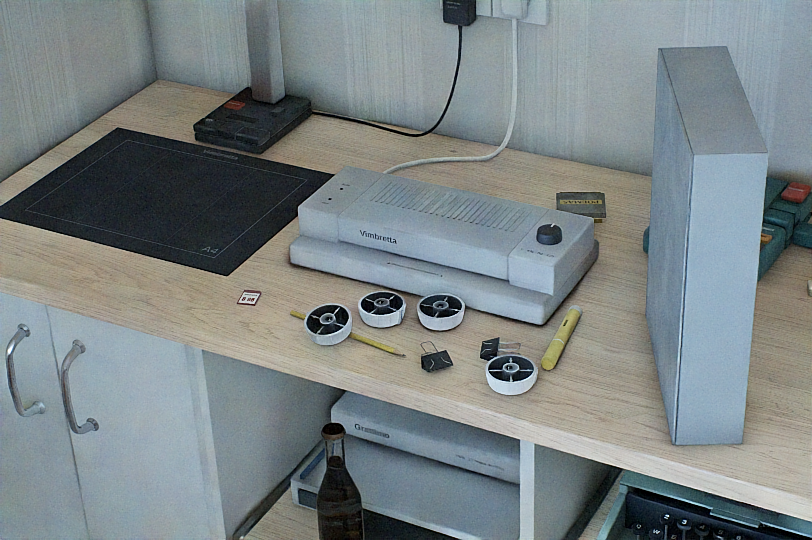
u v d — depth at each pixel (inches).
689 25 82.71
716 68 66.39
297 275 79.99
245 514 86.62
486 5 87.49
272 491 88.87
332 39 94.19
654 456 66.33
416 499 84.76
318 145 92.46
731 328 63.73
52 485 89.18
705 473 65.37
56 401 85.28
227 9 96.89
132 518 87.09
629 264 79.63
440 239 76.70
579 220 77.70
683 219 61.91
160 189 88.36
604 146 88.75
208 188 88.24
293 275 80.01
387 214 78.98
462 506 84.11
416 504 84.40
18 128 91.30
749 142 60.45
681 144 61.97
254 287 79.16
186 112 97.04
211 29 98.26
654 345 72.26
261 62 93.31
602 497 80.82
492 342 73.10
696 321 63.59
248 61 98.08
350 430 89.24
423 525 83.45
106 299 78.74
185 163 90.98
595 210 83.10
